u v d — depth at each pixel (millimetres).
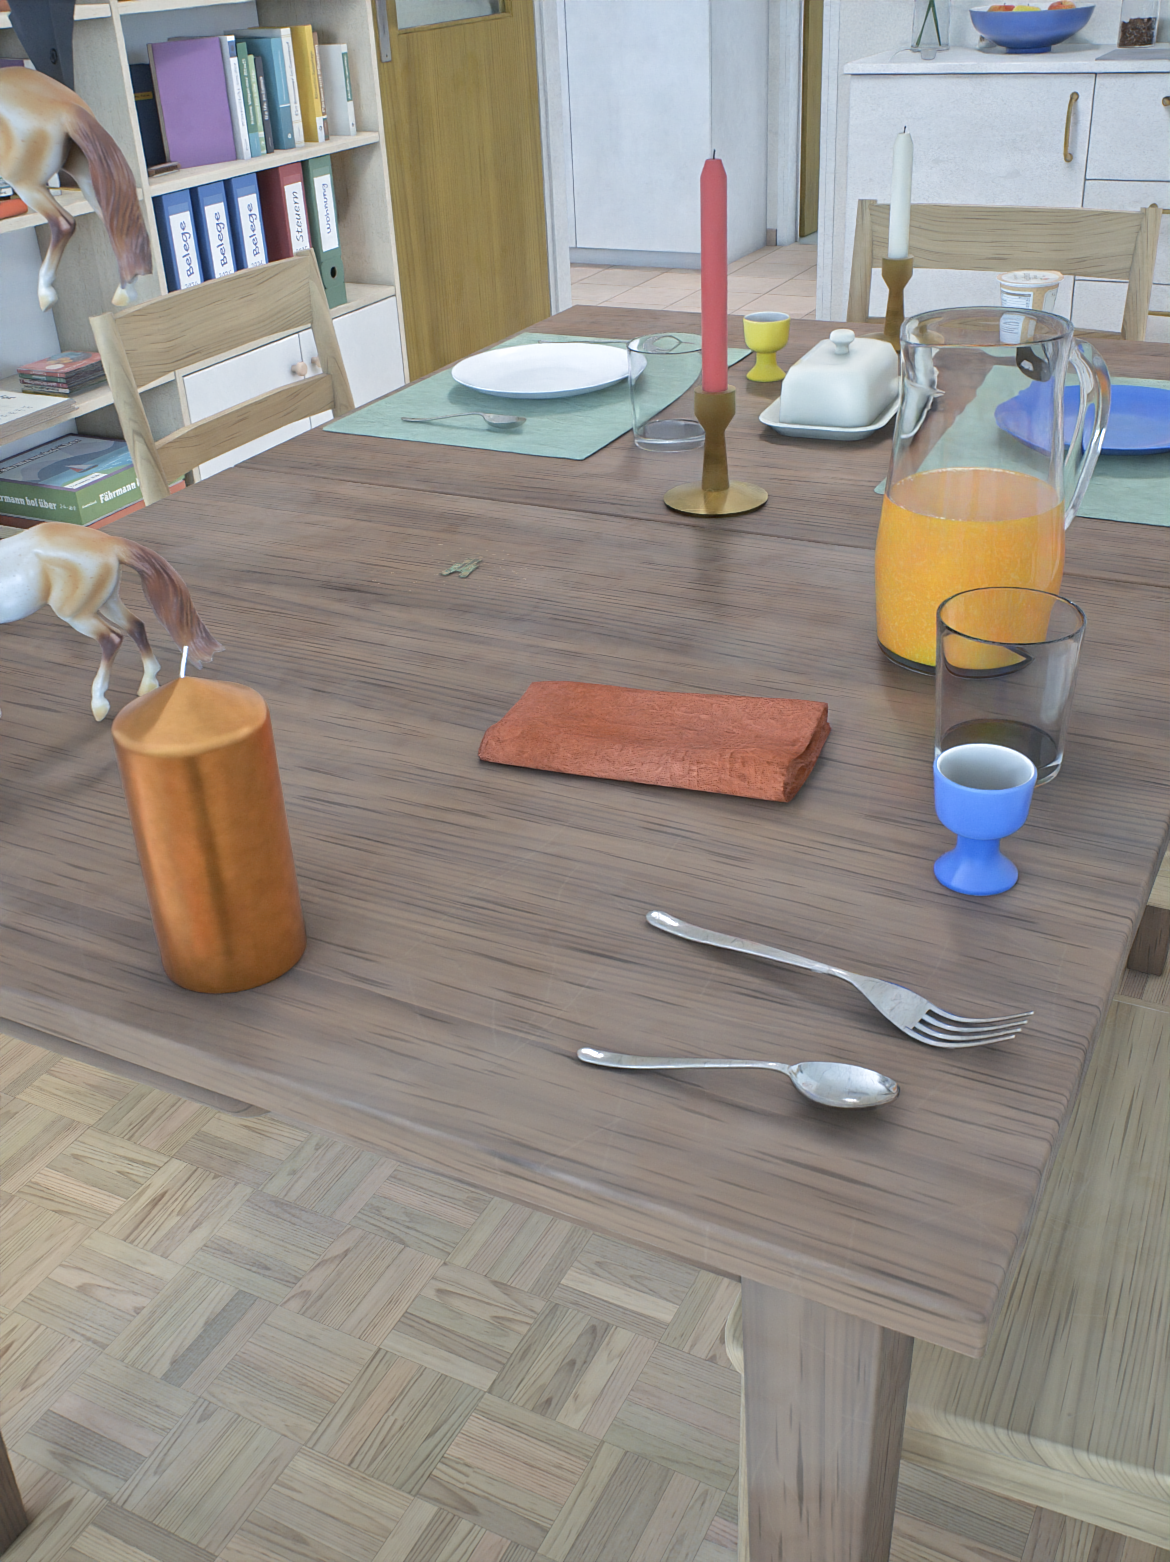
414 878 811
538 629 1087
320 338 1954
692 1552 1280
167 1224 1636
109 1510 1341
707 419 1255
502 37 4249
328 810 878
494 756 911
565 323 1898
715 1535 1292
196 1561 1295
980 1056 665
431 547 1240
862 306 2080
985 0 3861
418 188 4005
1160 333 3594
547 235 4702
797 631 1062
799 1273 575
